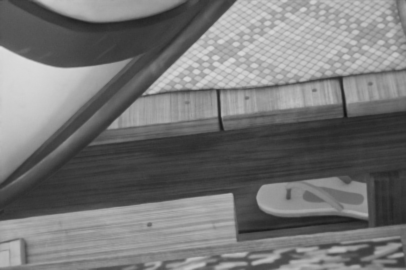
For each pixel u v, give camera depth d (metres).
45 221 1.119
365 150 1.264
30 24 0.291
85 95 0.348
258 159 1.270
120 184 1.292
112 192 1.301
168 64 0.316
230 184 1.295
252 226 1.676
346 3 1.326
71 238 1.098
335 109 1.219
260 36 1.306
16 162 0.369
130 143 1.250
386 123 1.237
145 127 1.232
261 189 1.705
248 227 1.676
